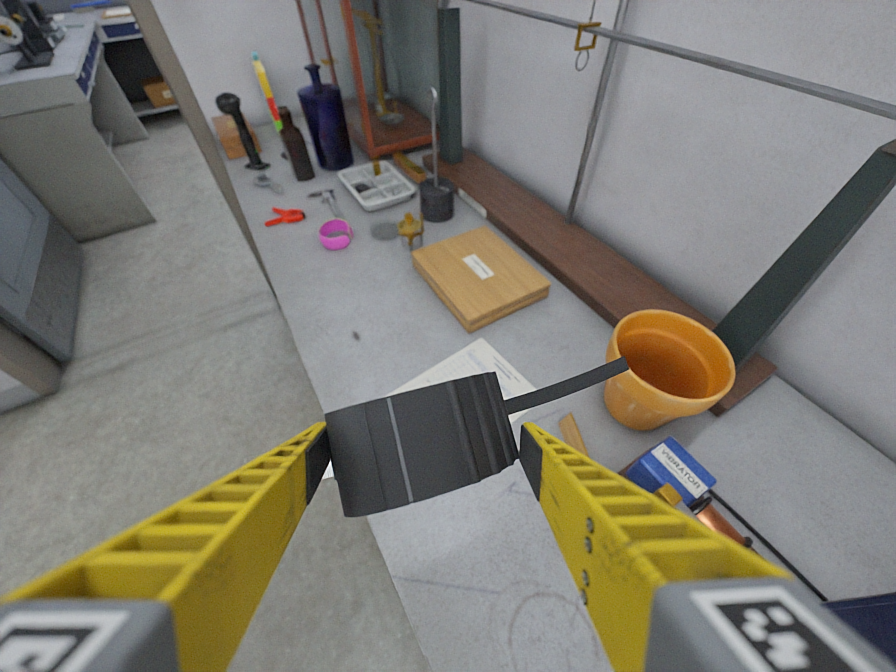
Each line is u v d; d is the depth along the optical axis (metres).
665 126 0.589
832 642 0.052
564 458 0.117
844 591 0.392
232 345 1.636
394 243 0.805
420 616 0.382
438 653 0.362
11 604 0.055
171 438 1.348
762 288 0.446
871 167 0.326
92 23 2.518
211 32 1.046
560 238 0.770
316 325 0.648
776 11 0.425
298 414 1.414
